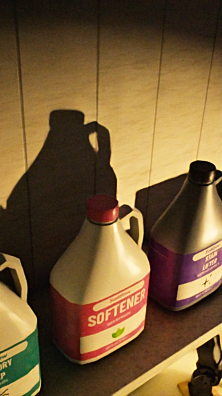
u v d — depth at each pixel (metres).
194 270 0.800
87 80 0.739
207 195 0.762
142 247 1.014
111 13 0.710
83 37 0.699
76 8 0.669
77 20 0.679
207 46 0.877
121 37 0.743
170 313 0.852
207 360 1.186
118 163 0.871
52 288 0.691
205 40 0.866
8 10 0.609
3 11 0.605
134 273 0.697
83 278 0.653
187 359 1.405
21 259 0.828
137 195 0.949
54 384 0.712
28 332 0.604
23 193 0.763
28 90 0.681
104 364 0.749
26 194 0.768
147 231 1.028
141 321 0.776
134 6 0.731
